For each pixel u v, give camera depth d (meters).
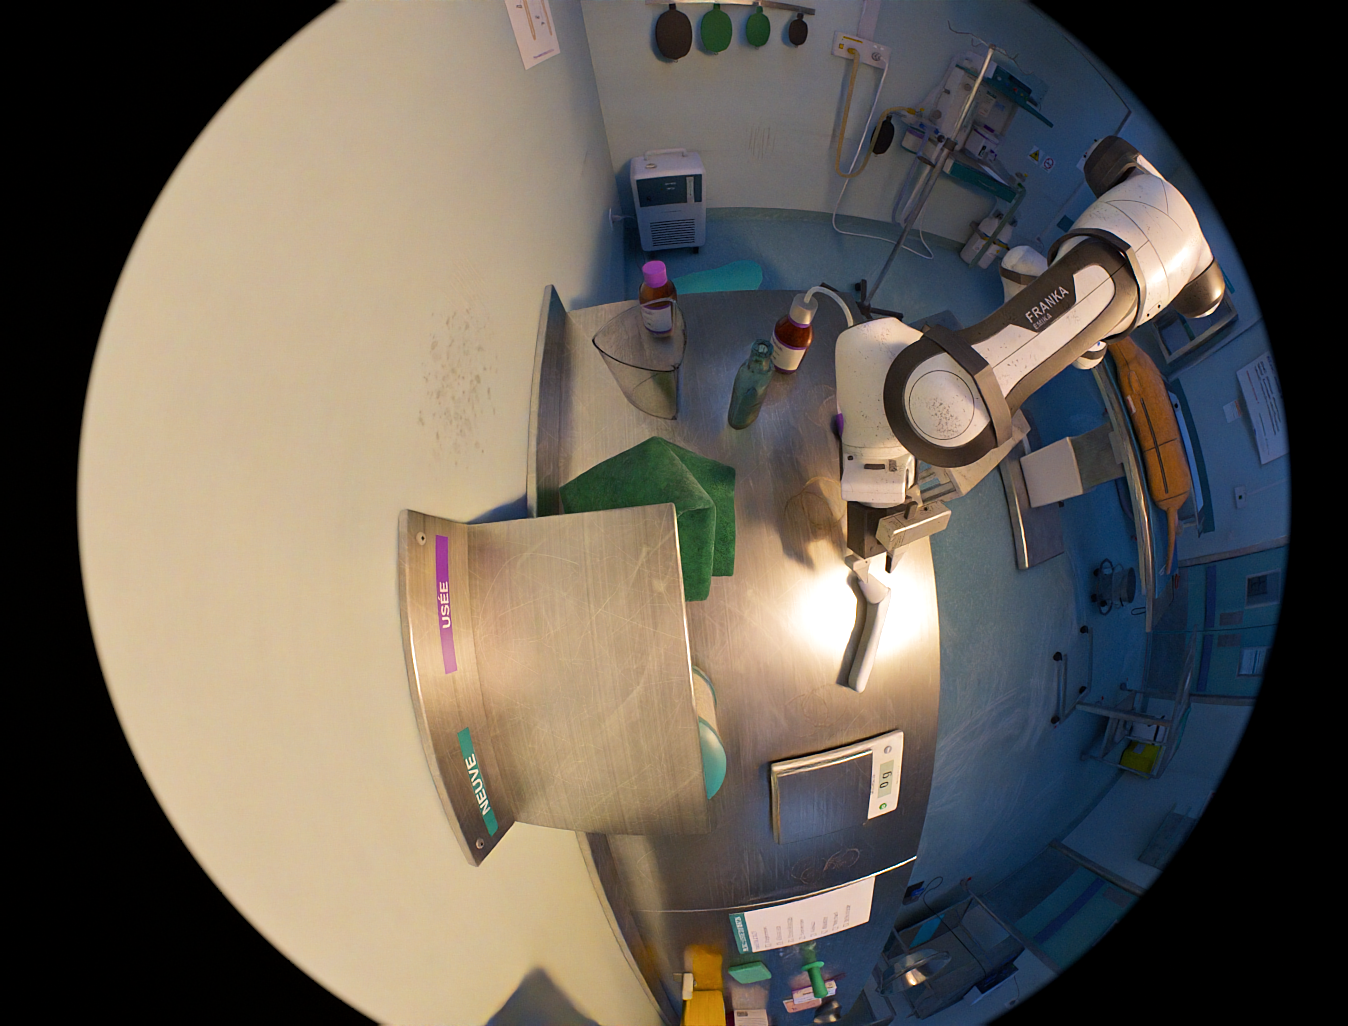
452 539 0.243
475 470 0.310
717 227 1.790
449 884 0.102
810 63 0.655
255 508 0.078
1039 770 0.940
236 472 0.065
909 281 1.678
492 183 0.282
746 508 0.489
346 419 0.146
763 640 0.449
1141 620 1.028
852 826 0.338
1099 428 0.738
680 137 1.192
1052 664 1.120
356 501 0.156
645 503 0.429
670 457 0.461
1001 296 1.686
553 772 0.221
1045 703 1.066
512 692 0.238
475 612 0.253
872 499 0.289
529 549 0.263
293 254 0.072
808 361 0.539
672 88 0.873
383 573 0.173
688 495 0.418
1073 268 0.087
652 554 0.260
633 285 1.683
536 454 0.433
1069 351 0.113
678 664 0.241
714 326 0.559
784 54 0.627
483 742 0.215
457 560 0.246
